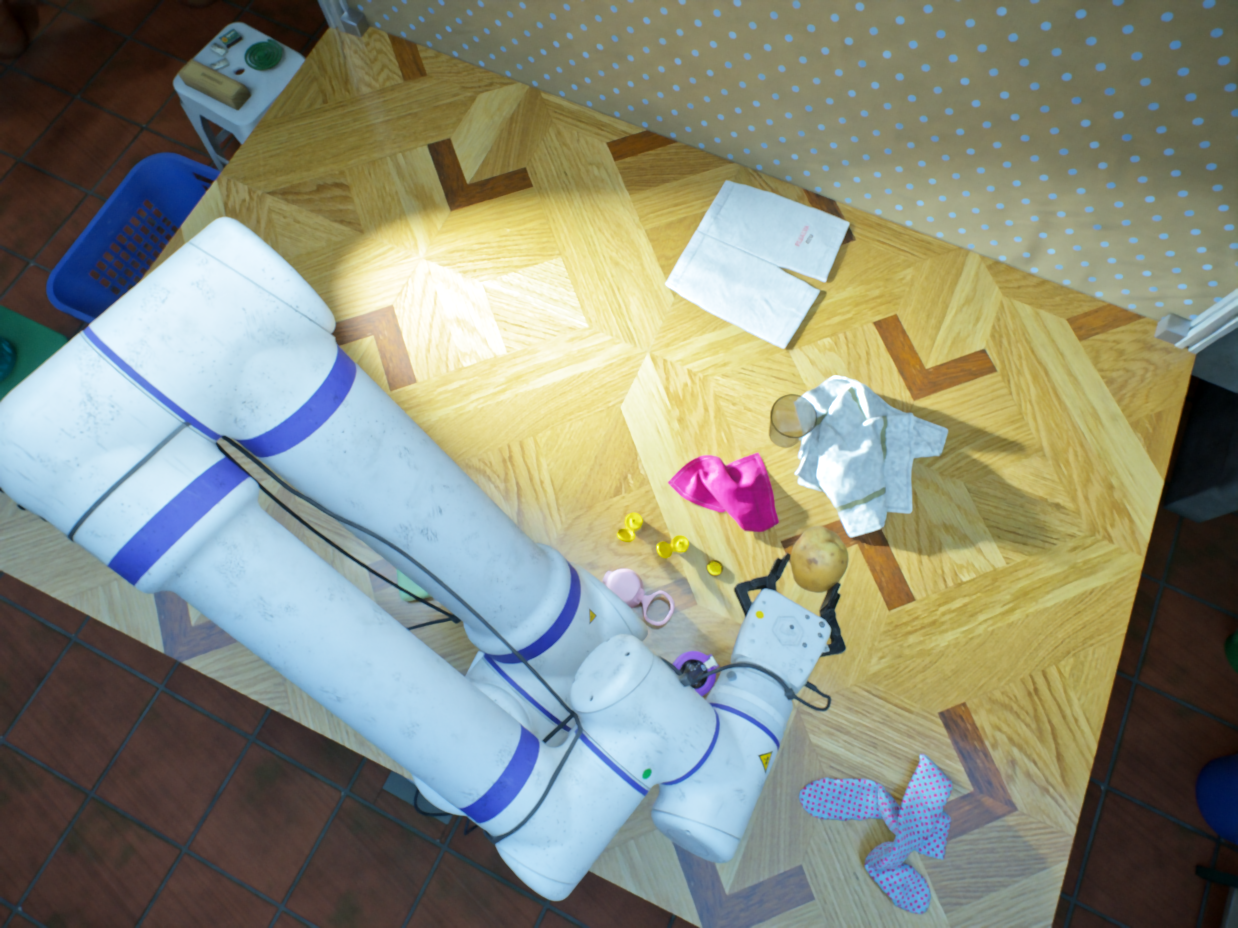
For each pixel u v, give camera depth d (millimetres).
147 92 2764
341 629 692
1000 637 1302
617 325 1481
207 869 1994
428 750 718
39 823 2026
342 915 1963
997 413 1428
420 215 1556
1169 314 1455
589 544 1349
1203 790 2023
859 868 1193
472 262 1523
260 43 2240
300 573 687
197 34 2847
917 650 1295
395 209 1560
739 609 1315
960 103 1248
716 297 1497
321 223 1549
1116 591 1327
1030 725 1259
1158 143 1165
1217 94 1064
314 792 2052
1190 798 2055
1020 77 1165
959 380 1448
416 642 746
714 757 825
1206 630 2192
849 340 1473
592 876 1992
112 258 2553
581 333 1476
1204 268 1332
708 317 1487
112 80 2780
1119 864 2005
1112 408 1432
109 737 2092
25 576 1328
